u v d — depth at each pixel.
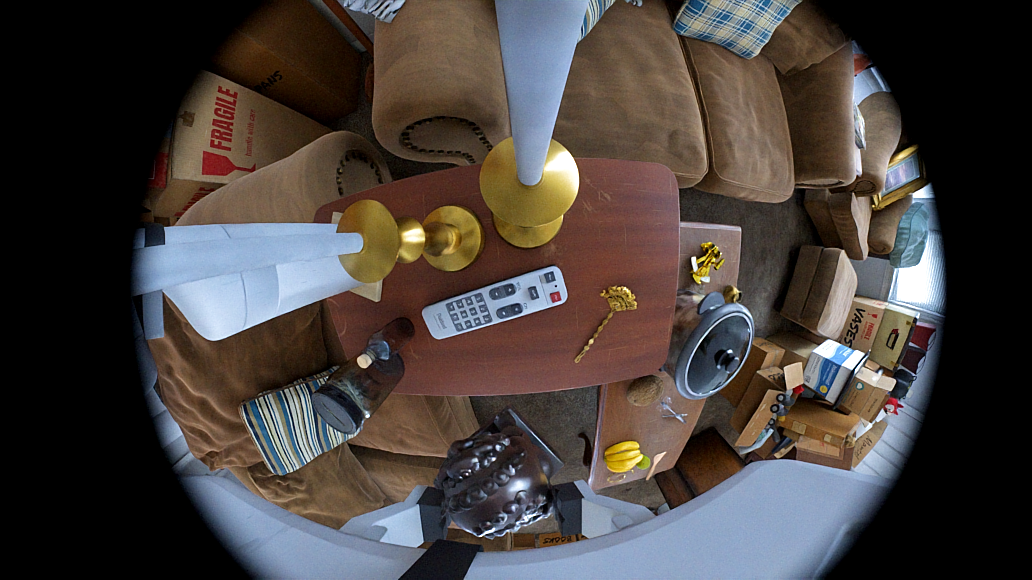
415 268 0.256
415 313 0.273
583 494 0.060
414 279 0.260
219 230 0.055
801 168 0.405
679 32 0.291
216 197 0.161
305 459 0.316
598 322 0.291
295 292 0.122
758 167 0.413
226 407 0.182
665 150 0.409
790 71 0.257
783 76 0.300
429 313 0.249
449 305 0.247
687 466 1.119
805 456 0.888
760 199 0.502
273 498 0.235
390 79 0.196
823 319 0.672
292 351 0.350
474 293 0.246
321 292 0.158
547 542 1.702
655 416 0.701
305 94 0.389
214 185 0.195
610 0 0.213
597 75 0.354
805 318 0.781
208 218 0.154
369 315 0.269
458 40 0.194
